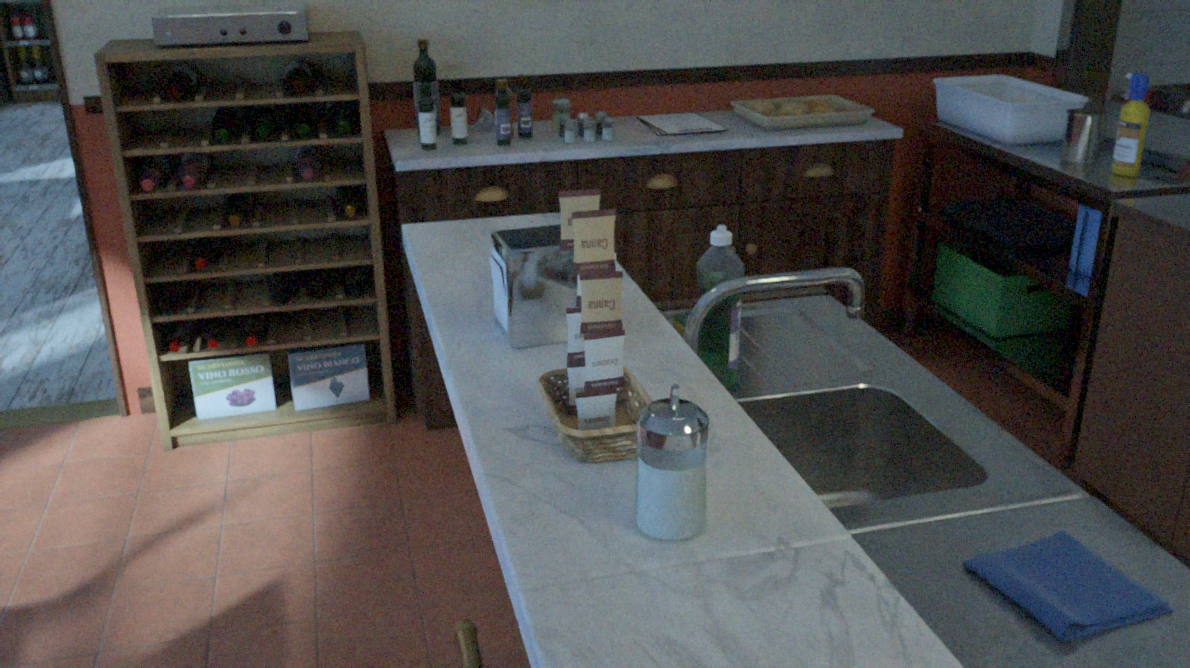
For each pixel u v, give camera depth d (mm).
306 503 3165
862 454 1822
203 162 3296
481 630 2622
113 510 3136
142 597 2752
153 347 3330
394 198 3570
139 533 3024
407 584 2796
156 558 2911
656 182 3372
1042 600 1207
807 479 1817
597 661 850
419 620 2659
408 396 3822
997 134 3501
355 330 3545
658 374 1345
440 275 1691
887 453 1794
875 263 3698
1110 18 3775
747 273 3591
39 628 2640
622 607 913
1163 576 1287
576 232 1071
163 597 2751
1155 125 3487
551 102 3664
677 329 1991
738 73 3775
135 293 3556
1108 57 3830
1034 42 4003
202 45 3137
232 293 3458
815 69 3840
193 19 3063
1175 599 1245
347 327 3569
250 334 3382
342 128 3210
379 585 2793
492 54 3558
